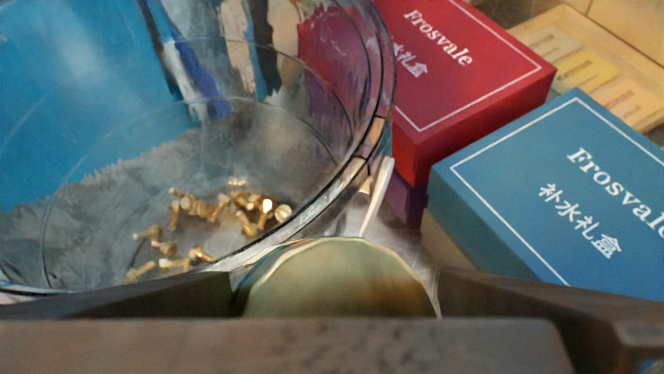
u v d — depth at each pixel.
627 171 0.422
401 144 0.473
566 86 0.651
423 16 0.551
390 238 0.547
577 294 0.080
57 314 0.063
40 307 0.071
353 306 0.137
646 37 0.683
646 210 0.400
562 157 0.433
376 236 0.550
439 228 0.479
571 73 0.664
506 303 0.088
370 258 0.141
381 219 0.561
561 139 0.445
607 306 0.066
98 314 0.071
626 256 0.378
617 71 0.661
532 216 0.402
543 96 0.517
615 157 0.430
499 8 0.760
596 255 0.380
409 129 0.460
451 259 0.485
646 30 0.679
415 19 0.549
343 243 0.139
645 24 0.677
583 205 0.405
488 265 0.435
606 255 0.380
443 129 0.458
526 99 0.502
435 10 0.556
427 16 0.551
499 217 0.403
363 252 0.140
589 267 0.375
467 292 0.115
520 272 0.390
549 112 0.463
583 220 0.398
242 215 0.533
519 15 0.748
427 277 0.519
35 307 0.072
